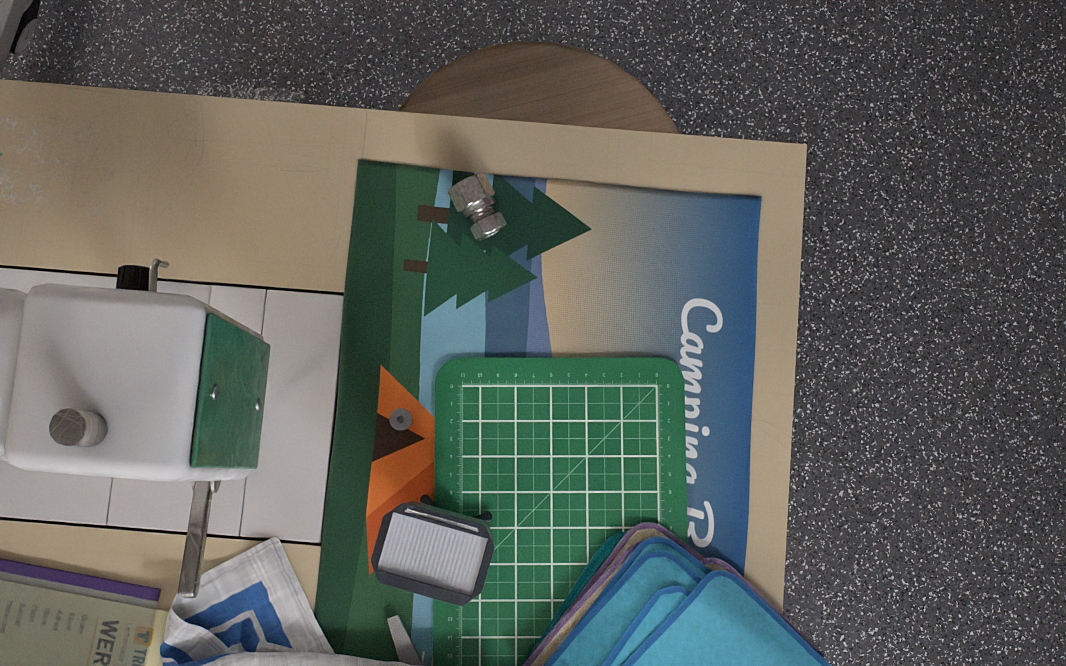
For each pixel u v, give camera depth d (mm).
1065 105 1684
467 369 824
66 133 846
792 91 1684
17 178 842
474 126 849
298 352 828
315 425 821
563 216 841
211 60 1683
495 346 829
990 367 1636
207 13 1691
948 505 1612
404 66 1684
